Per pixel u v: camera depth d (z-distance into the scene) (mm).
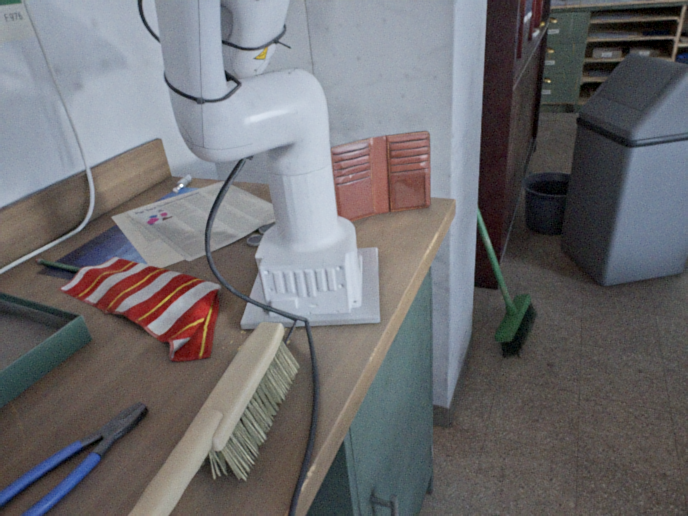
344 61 1087
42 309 668
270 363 556
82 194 961
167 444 493
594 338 1809
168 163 1160
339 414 506
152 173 1119
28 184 897
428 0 963
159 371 587
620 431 1460
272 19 575
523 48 2173
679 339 1766
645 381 1614
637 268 2030
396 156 847
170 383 567
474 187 1423
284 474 452
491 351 1799
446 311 1313
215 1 415
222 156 520
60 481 467
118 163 1030
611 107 1872
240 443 486
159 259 822
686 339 1763
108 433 499
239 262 793
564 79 4052
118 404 546
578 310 1954
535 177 2581
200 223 927
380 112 1113
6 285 796
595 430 1470
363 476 739
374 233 836
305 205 602
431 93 1049
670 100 1692
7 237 839
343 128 1167
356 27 1041
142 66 1100
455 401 1565
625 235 1939
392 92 1080
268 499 432
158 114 1160
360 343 598
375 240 815
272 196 618
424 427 1126
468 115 1205
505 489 1335
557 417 1523
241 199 1010
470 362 1760
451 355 1415
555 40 3942
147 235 905
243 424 497
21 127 873
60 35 918
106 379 583
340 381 546
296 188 590
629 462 1371
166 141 1194
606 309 1944
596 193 1987
